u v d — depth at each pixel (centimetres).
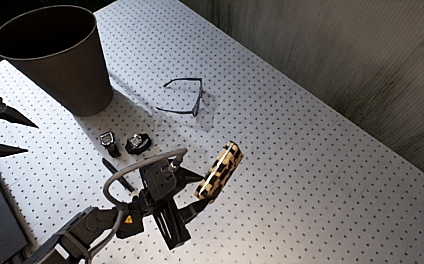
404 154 99.3
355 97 100.7
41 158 85.5
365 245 70.1
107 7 123.4
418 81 79.8
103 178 81.5
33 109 95.3
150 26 115.9
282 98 94.6
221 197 77.5
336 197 76.6
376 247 69.8
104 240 34.3
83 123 91.7
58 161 84.8
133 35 113.3
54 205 77.8
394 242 70.3
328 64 101.1
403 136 95.0
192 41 110.5
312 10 92.6
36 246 72.3
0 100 62.0
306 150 84.3
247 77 100.0
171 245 42.0
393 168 80.5
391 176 79.2
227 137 87.4
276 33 111.8
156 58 106.8
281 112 91.7
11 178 82.4
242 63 103.6
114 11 121.8
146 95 97.0
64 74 73.6
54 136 89.5
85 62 74.5
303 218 74.0
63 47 87.7
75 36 85.4
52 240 34.3
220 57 105.5
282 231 72.4
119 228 37.8
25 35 78.7
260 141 86.3
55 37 84.2
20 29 77.0
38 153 86.4
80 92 81.6
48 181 81.5
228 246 70.9
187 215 43.8
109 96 93.6
